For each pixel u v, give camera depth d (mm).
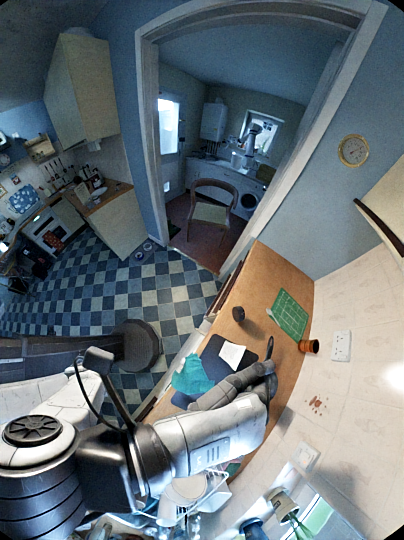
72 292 1181
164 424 51
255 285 582
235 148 1613
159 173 831
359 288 275
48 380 77
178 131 1225
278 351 423
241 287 568
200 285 1506
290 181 366
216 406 70
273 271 641
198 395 316
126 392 769
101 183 936
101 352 69
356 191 187
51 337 246
